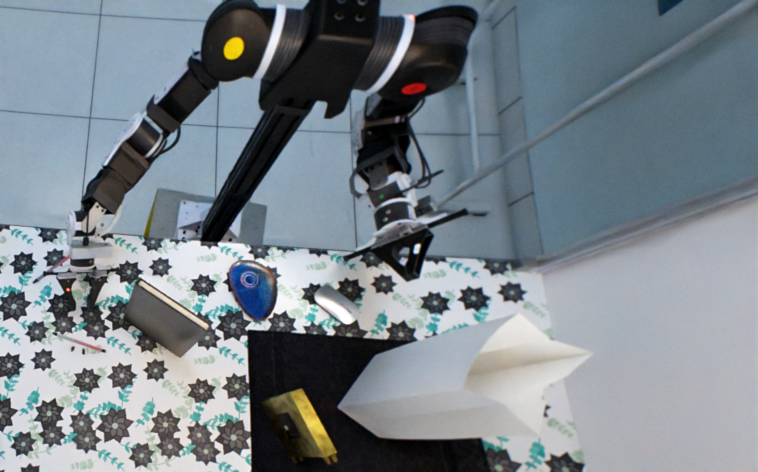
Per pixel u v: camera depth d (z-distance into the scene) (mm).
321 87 809
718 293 896
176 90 853
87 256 944
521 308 1134
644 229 967
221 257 1171
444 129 2141
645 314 974
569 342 1085
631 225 987
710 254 911
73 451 1042
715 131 1521
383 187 883
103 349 1098
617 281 1020
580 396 1057
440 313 1131
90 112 2180
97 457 1039
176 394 1077
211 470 1032
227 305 1136
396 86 800
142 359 1100
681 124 1588
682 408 919
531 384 794
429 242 821
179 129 956
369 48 736
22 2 2348
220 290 1147
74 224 955
